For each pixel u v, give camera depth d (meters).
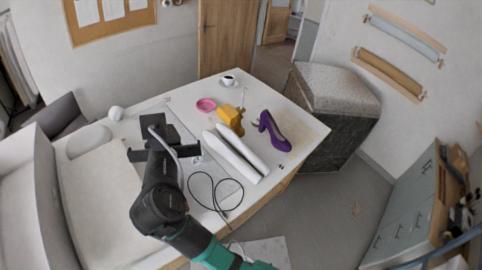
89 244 0.469
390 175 1.699
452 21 0.609
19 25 0.896
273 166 0.880
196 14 2.091
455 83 0.793
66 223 0.561
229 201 0.743
